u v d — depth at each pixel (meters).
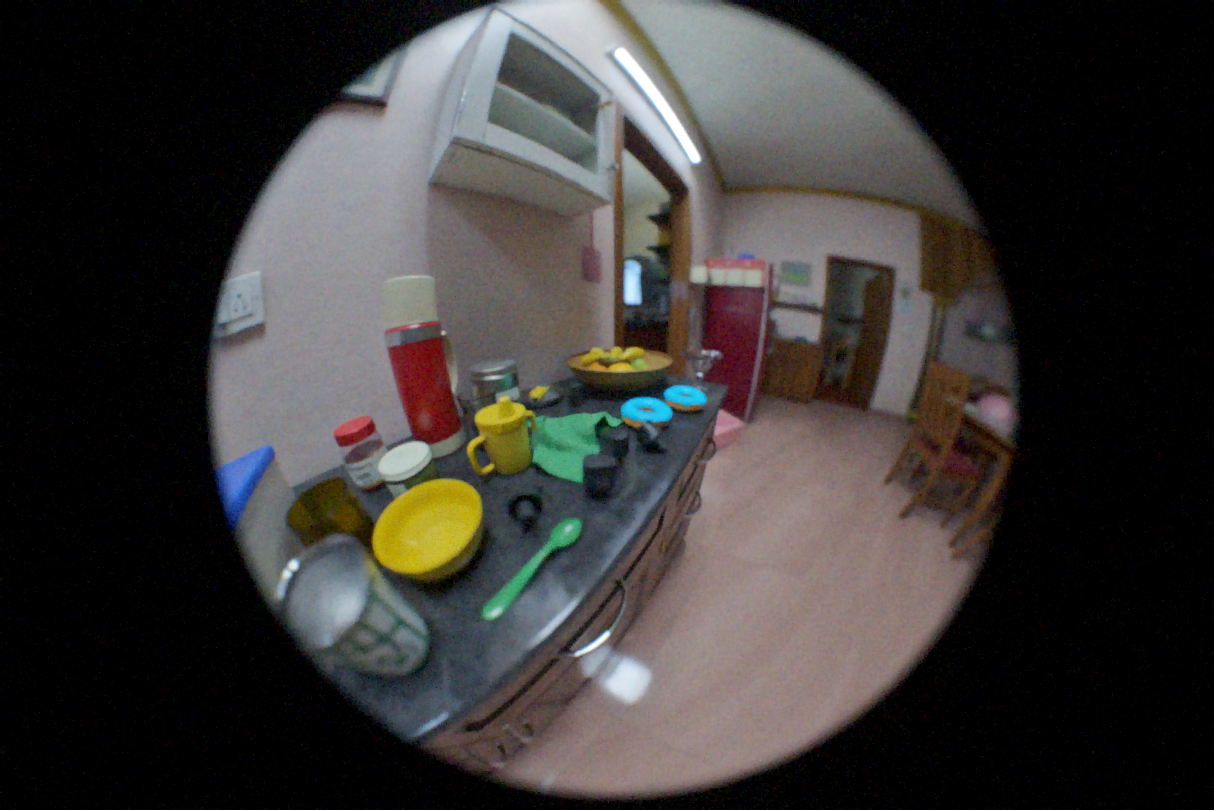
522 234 0.481
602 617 0.233
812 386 2.285
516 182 0.345
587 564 0.170
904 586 0.310
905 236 1.077
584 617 0.183
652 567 0.420
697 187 1.468
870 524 0.708
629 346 3.589
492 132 0.204
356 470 0.180
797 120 0.756
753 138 1.202
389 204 0.216
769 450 1.569
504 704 0.087
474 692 0.054
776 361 2.505
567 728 0.215
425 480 0.219
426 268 0.326
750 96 0.705
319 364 0.195
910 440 0.774
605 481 0.240
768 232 2.289
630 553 0.194
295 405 0.160
